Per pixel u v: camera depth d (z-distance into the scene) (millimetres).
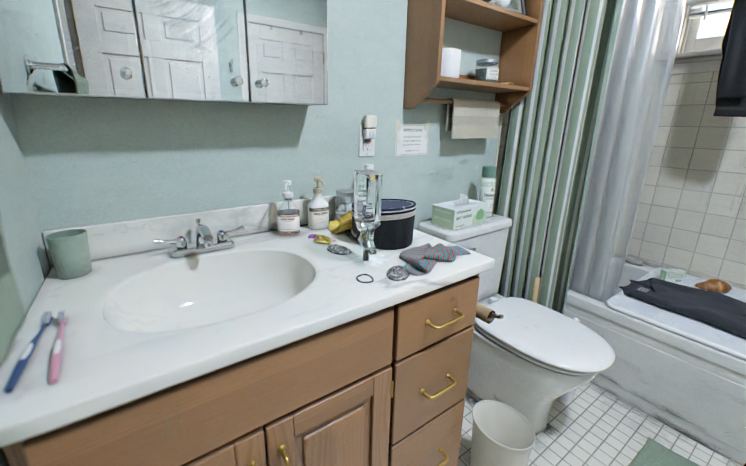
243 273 917
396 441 824
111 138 816
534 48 1412
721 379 1179
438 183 1507
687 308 1346
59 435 417
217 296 879
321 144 1140
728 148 1593
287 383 599
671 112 1743
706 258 1708
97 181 819
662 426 1334
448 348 860
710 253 1693
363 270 795
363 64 1161
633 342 1388
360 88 1176
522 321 1293
